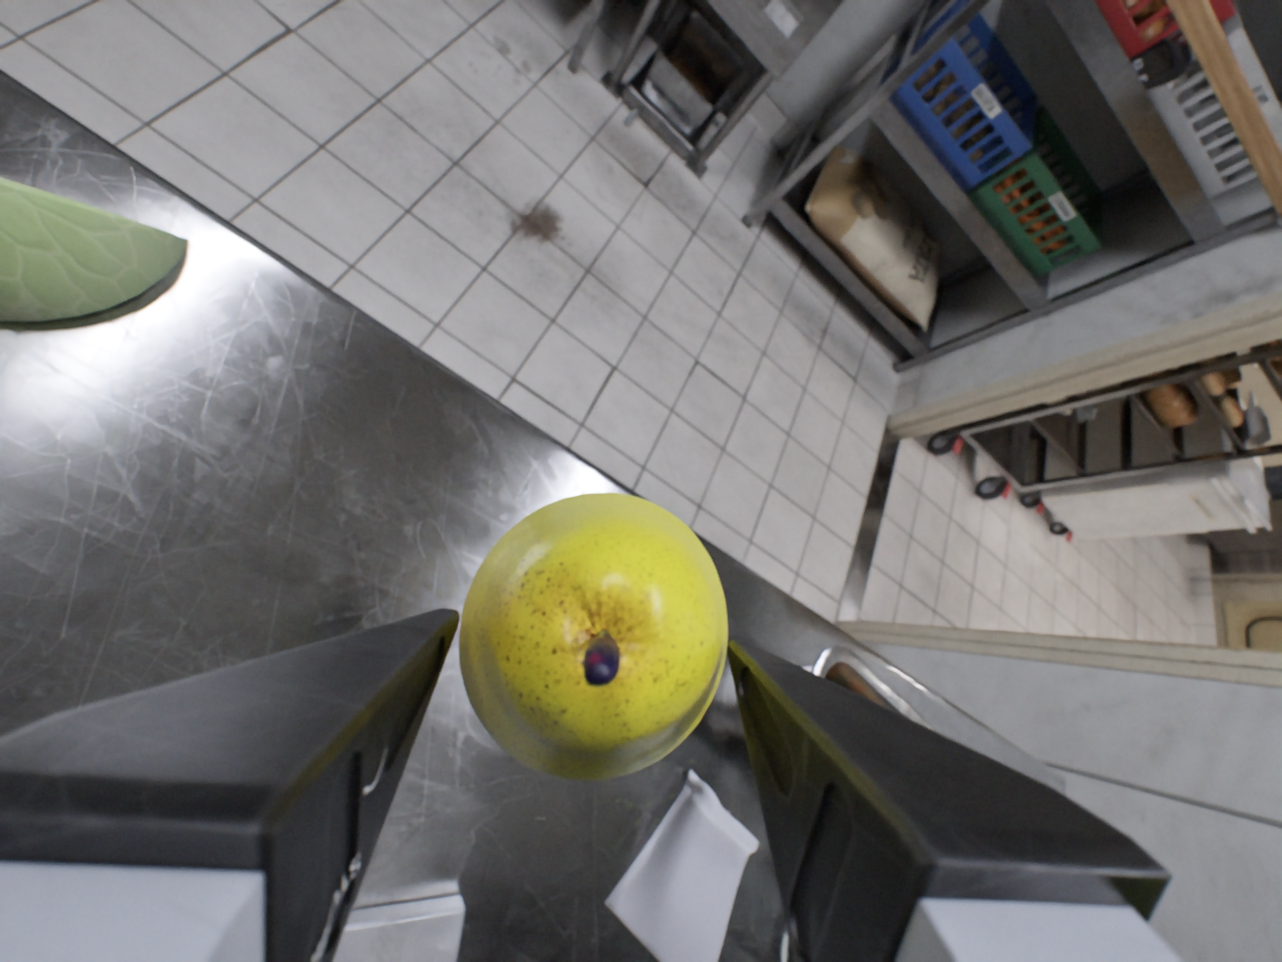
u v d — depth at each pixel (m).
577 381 1.395
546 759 0.093
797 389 1.838
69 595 0.239
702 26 1.712
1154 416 1.725
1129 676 1.025
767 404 1.746
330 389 0.310
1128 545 3.026
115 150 0.282
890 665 0.509
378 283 1.186
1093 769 0.991
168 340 0.276
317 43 1.227
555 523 0.095
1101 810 0.950
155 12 1.070
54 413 0.248
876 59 1.685
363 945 0.254
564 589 0.073
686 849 0.335
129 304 0.271
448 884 0.289
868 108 1.420
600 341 1.458
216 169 1.068
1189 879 0.825
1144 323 1.423
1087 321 1.577
